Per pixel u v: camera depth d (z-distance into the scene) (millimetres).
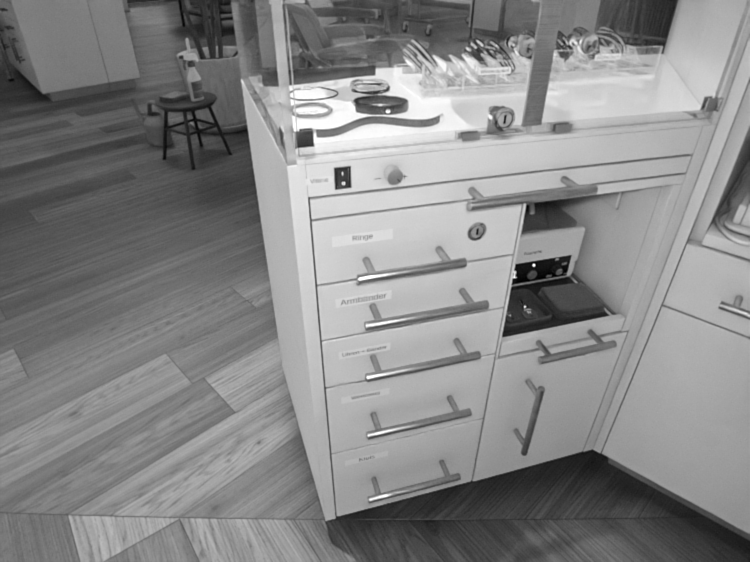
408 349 726
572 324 811
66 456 1107
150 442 1141
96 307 1558
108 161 2580
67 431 1164
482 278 689
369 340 695
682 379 843
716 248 723
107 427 1175
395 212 593
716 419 833
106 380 1301
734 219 727
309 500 1025
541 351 813
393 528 975
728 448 840
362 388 745
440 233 628
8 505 1007
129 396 1256
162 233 1947
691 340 803
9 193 2264
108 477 1065
